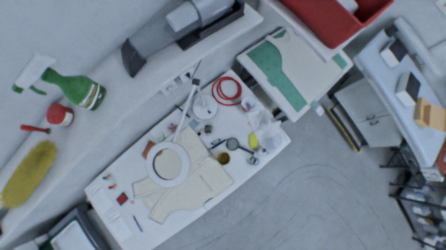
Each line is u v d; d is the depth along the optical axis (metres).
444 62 0.839
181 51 0.443
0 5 0.156
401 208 1.687
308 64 1.091
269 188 1.735
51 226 1.150
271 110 1.679
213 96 1.100
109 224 0.956
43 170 0.339
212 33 0.454
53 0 0.217
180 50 0.444
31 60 0.200
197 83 0.678
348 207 1.700
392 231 1.635
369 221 1.666
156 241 0.952
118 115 0.412
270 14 0.716
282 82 1.067
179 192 1.006
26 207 0.357
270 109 1.681
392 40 1.072
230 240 1.637
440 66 0.880
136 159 1.036
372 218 1.672
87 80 0.339
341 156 1.799
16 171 0.311
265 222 1.675
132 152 1.042
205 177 1.024
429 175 1.192
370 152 1.811
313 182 1.748
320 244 1.628
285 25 0.692
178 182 0.598
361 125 1.624
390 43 1.011
